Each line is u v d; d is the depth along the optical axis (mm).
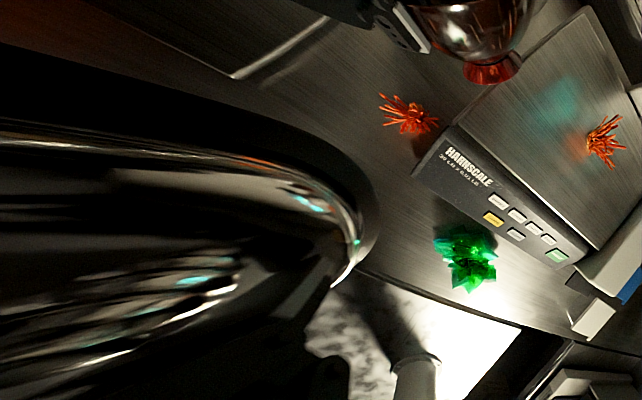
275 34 178
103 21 161
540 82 259
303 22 183
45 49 159
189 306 50
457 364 509
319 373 50
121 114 55
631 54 385
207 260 56
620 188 405
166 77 171
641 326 961
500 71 173
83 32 160
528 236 390
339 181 90
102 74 57
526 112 264
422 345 437
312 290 61
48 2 156
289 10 178
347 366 58
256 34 174
